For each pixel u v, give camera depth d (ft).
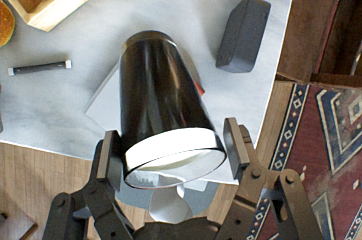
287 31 1.871
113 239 0.267
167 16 0.962
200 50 1.020
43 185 3.502
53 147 1.048
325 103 3.731
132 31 0.960
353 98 3.784
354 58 1.820
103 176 0.356
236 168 0.383
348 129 3.943
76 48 0.945
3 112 0.969
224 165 1.184
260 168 0.349
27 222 3.647
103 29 0.940
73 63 0.961
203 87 1.066
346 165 4.163
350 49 1.886
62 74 0.966
